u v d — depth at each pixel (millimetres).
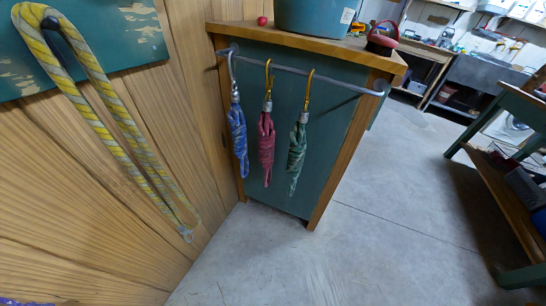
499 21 1940
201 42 402
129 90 298
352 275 806
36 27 135
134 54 265
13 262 211
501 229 1125
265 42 391
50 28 140
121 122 253
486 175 1189
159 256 518
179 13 324
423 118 2395
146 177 394
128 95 297
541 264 687
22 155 194
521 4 1694
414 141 1845
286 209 879
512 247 1024
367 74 363
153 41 285
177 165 479
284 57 401
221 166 709
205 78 461
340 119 459
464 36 2093
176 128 432
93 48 214
